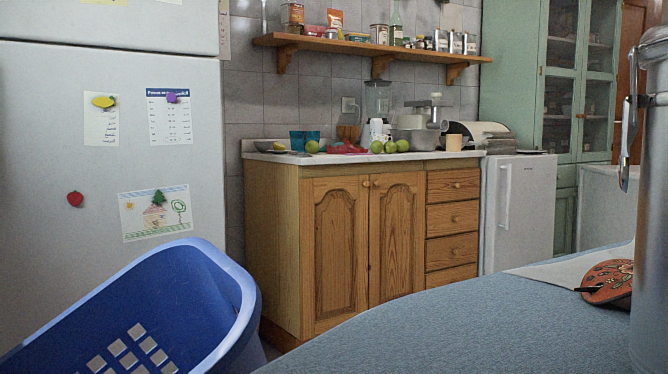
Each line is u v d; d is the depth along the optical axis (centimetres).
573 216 334.3
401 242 235.1
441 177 246.0
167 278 80.0
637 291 28.2
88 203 143.8
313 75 263.9
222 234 167.6
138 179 150.8
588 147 338.5
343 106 275.4
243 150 243.2
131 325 78.5
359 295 223.5
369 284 226.2
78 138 140.9
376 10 283.1
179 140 156.6
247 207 244.7
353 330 35.3
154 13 149.1
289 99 257.1
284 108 256.0
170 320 81.4
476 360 30.9
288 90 256.3
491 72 326.8
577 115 323.5
